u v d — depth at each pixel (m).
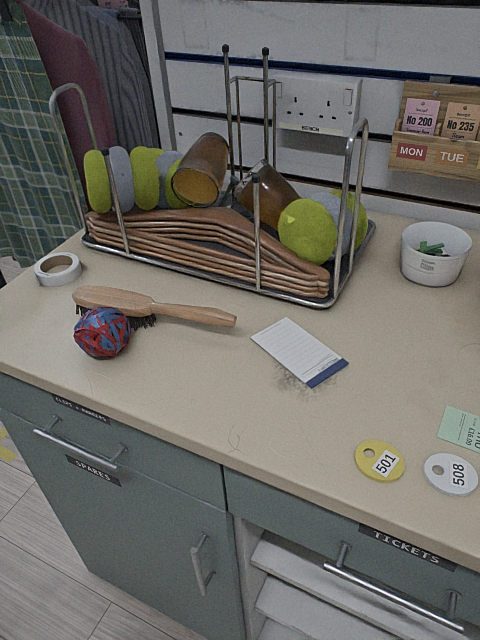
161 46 0.929
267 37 0.835
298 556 0.835
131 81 1.075
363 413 0.582
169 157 0.883
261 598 0.983
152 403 0.607
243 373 0.638
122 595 1.290
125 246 0.820
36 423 0.792
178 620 1.156
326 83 0.801
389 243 0.848
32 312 0.751
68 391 0.636
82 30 1.056
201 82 0.939
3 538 1.419
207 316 0.661
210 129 0.992
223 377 0.634
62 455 0.828
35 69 0.911
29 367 0.663
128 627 1.233
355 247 0.777
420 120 0.790
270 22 0.818
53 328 0.721
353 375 0.627
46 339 0.704
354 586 0.795
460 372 0.623
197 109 0.978
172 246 0.790
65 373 0.652
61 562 1.361
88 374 0.649
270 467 0.533
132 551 0.984
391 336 0.677
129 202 0.809
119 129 1.164
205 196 0.837
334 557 0.609
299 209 0.718
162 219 0.838
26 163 1.068
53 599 1.290
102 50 1.063
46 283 0.795
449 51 0.731
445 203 0.885
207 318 0.662
